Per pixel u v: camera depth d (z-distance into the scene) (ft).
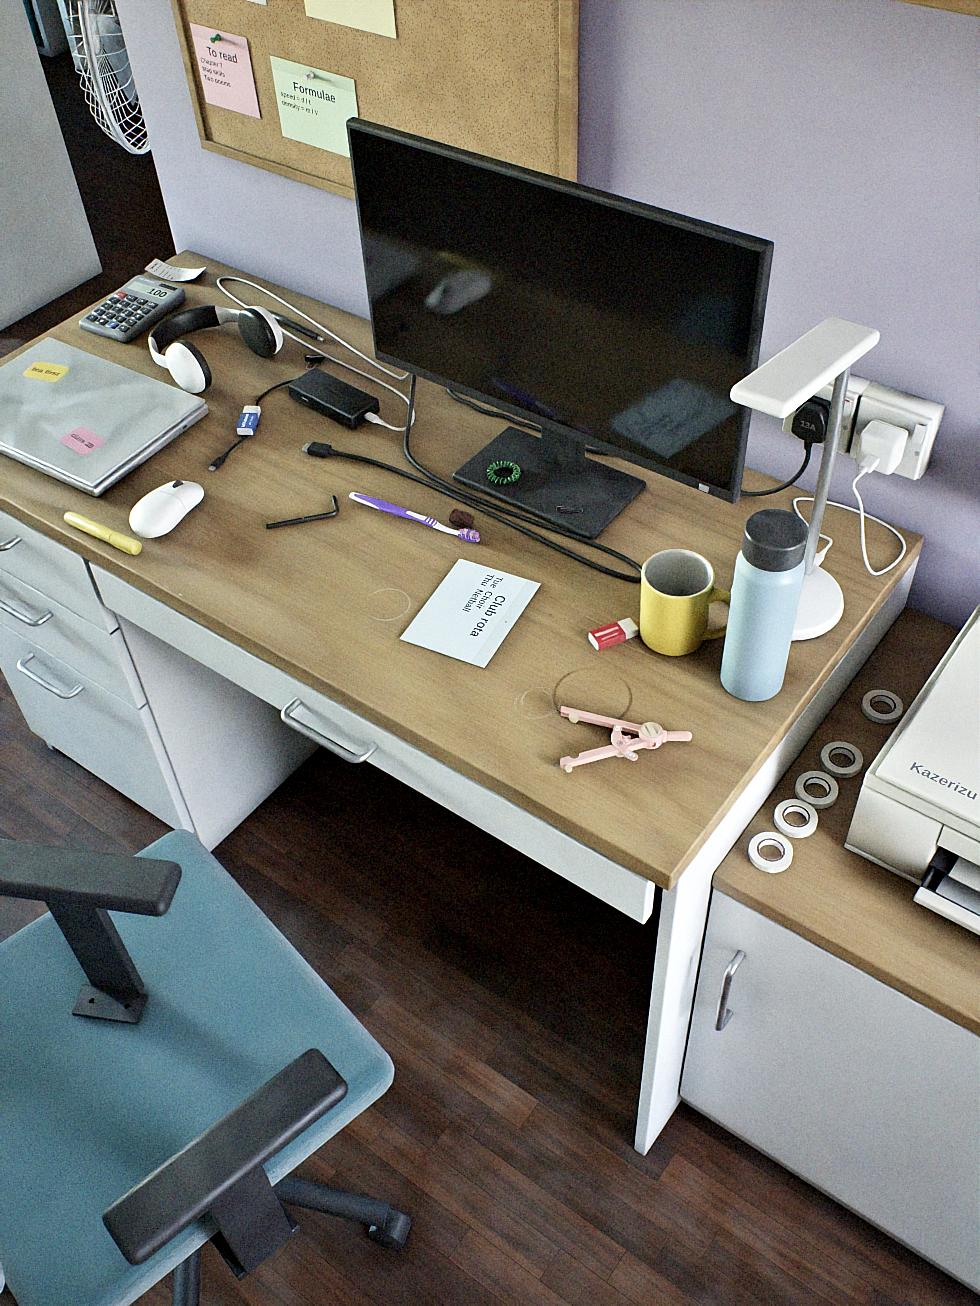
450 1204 5.643
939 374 4.507
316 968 6.489
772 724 4.351
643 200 4.822
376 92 5.248
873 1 3.854
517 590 4.854
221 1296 5.418
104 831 7.149
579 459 5.227
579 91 4.696
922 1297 5.296
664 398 4.534
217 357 6.079
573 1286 5.385
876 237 4.329
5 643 6.652
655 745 4.281
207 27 5.615
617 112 4.651
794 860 4.428
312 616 4.817
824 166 4.285
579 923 6.605
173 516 5.130
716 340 4.230
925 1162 4.749
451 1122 5.901
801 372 3.695
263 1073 4.520
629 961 6.440
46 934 4.957
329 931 6.637
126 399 5.714
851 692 4.953
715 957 4.762
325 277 6.266
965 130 3.924
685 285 4.167
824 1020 4.560
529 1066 6.074
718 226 3.993
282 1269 5.483
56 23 14.935
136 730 6.227
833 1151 5.155
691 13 4.237
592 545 5.011
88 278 11.405
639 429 4.706
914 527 4.995
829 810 4.569
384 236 4.904
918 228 4.216
